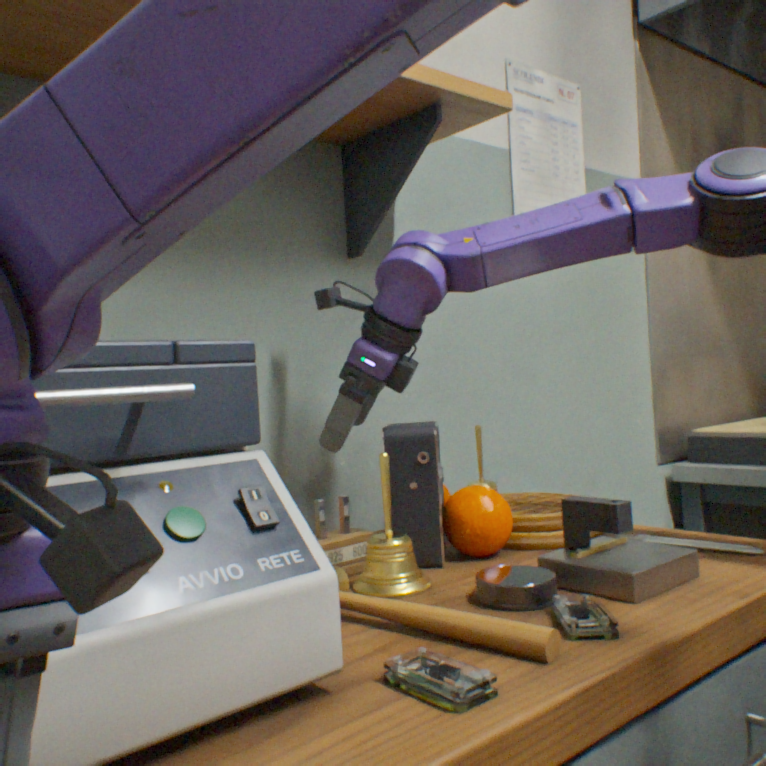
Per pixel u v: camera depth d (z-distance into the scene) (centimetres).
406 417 106.9
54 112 22.5
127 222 23.0
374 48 21.3
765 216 73.4
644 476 148.1
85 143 22.6
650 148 152.7
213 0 21.0
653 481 150.2
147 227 23.9
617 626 57.9
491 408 119.0
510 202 124.0
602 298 140.8
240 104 21.5
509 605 62.9
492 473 118.6
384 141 94.0
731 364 173.0
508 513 80.9
